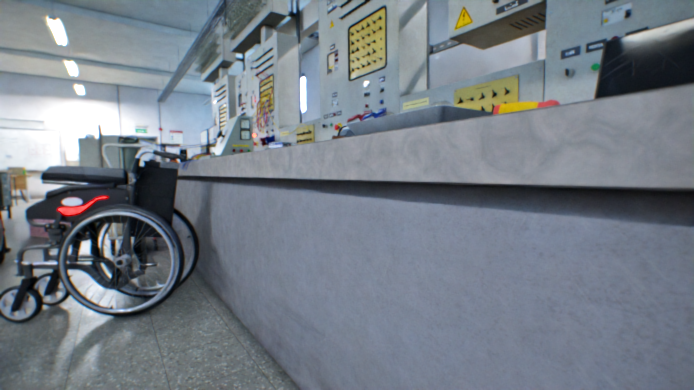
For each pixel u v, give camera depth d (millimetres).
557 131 405
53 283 1965
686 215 371
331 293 990
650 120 336
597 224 438
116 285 1847
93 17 6294
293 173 994
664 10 905
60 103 10762
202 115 13171
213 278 2199
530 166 433
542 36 3851
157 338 1579
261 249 1445
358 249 870
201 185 2352
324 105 2326
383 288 796
